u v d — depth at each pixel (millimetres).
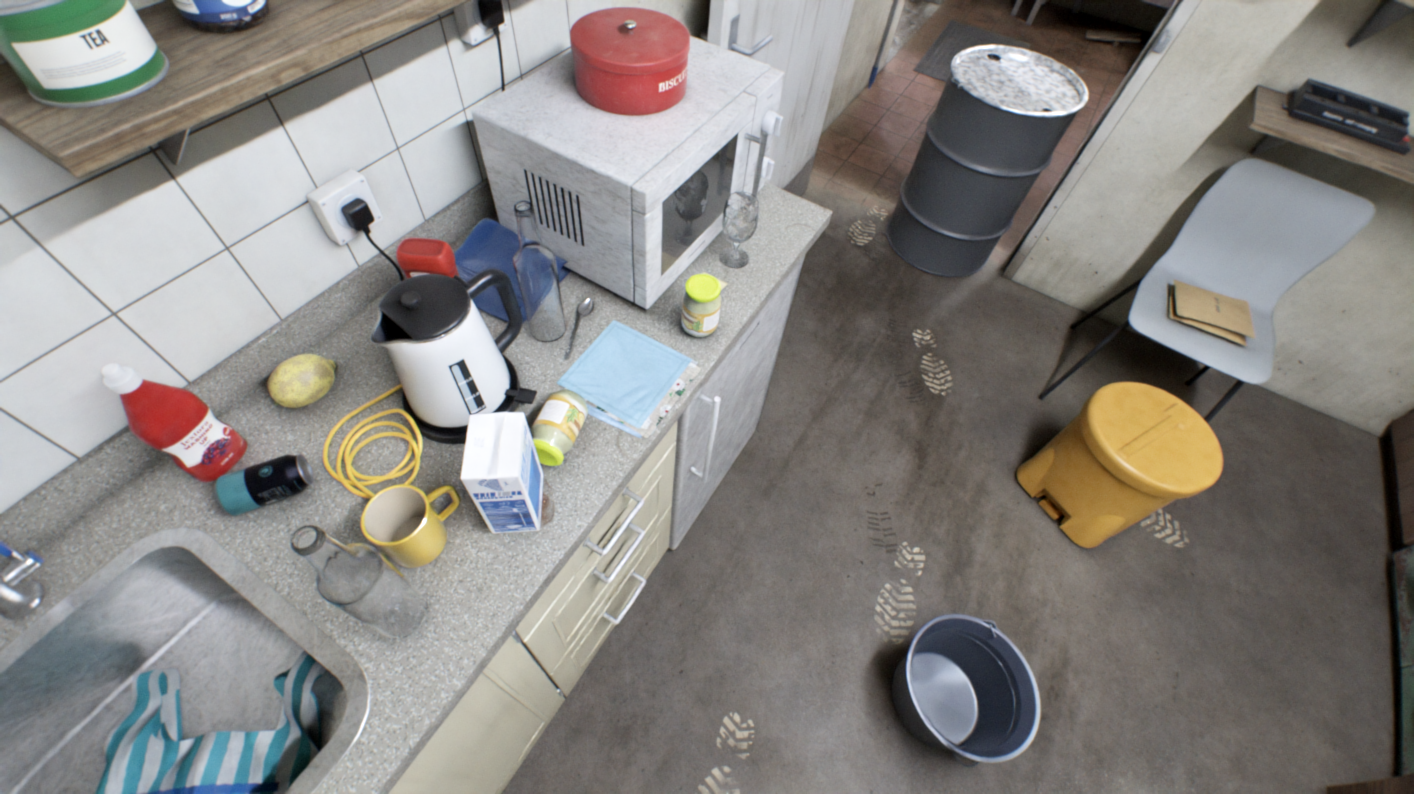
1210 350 1779
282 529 822
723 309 1122
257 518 828
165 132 545
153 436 750
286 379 885
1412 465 1964
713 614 1668
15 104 526
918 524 1872
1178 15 1726
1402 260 1827
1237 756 1554
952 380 2219
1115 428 1650
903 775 1475
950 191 2258
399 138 974
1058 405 2186
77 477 786
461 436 902
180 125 553
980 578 1783
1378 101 1583
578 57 952
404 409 921
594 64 936
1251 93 1742
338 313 1019
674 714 1517
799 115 2218
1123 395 1721
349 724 695
